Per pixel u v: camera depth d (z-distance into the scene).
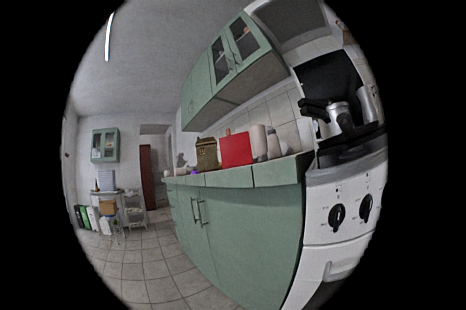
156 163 3.578
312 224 0.141
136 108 1.912
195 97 1.099
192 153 1.921
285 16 0.283
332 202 0.114
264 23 0.386
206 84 0.929
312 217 0.144
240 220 0.319
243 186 0.251
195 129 1.474
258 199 0.270
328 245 0.099
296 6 0.162
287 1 0.157
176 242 1.315
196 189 0.541
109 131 1.316
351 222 0.065
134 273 0.424
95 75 0.441
